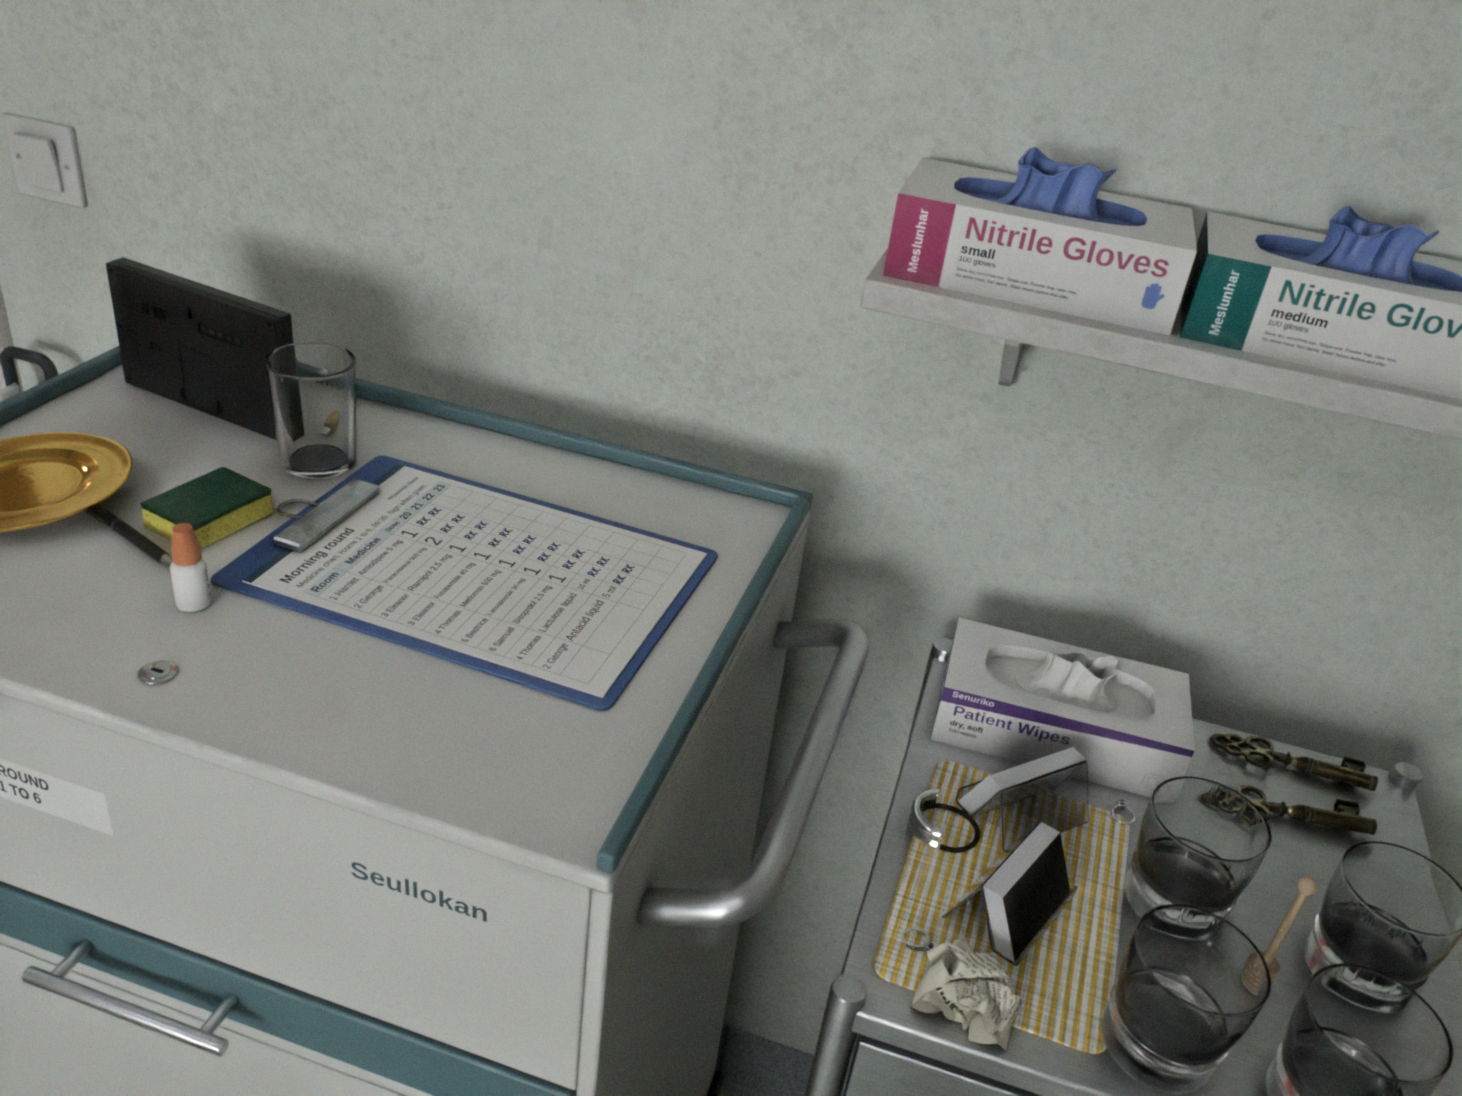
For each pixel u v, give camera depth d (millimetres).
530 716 833
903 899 915
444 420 1178
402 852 771
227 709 805
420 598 925
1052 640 1232
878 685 1324
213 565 937
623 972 825
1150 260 891
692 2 1034
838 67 1025
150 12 1191
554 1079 842
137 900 889
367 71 1153
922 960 869
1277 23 916
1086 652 1112
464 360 1279
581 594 953
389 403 1190
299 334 1326
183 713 797
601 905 739
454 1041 856
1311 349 886
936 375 1132
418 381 1309
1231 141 964
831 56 1022
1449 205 940
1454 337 853
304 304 1305
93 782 834
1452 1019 881
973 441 1152
